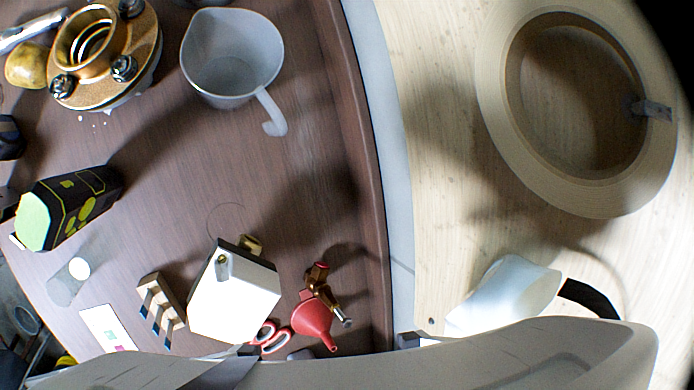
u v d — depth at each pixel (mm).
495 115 91
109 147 241
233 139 299
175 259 327
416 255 285
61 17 111
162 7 190
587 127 63
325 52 280
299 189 356
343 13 224
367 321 515
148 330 348
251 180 328
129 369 66
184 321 341
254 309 229
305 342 473
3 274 740
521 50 66
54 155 207
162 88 241
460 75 133
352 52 249
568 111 71
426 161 212
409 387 52
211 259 239
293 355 460
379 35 203
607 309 56
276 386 62
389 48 182
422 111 188
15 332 849
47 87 163
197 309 219
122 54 159
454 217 205
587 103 56
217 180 311
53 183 124
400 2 136
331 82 305
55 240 129
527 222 131
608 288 70
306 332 420
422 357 68
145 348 356
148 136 257
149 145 262
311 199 368
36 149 189
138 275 313
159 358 80
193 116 270
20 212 99
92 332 309
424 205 240
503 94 81
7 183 175
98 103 171
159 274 317
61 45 105
